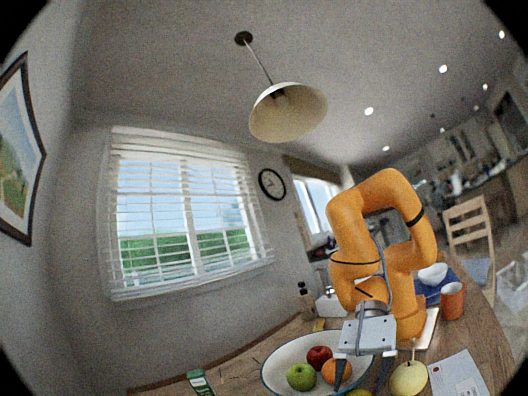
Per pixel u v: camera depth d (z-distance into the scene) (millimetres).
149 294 712
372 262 302
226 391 287
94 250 643
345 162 3407
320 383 257
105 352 422
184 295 925
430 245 256
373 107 1724
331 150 2726
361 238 319
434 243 259
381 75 1189
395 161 4220
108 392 258
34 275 213
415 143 3151
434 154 3139
